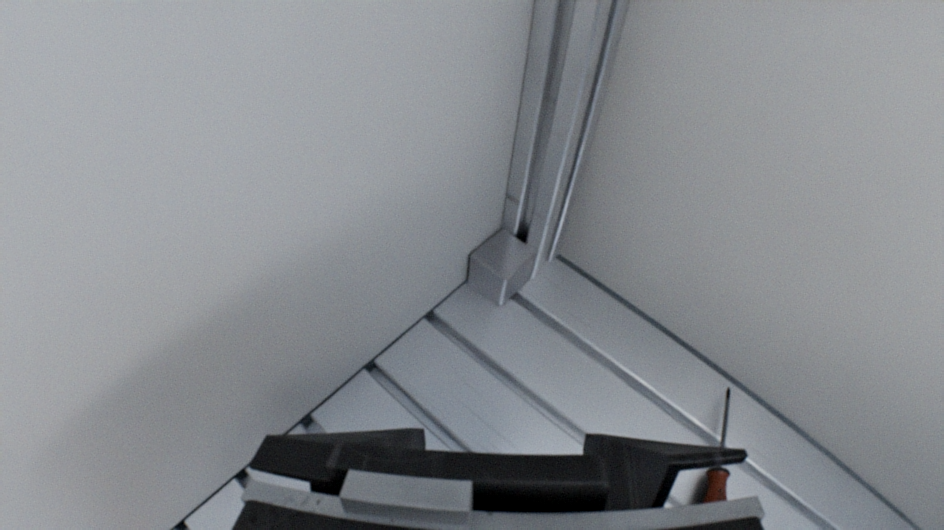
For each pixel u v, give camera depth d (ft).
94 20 0.243
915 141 0.445
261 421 0.805
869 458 0.790
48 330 0.347
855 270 0.651
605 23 0.677
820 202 0.649
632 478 0.332
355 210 0.692
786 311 0.826
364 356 0.998
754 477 0.907
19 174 0.252
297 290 0.689
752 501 0.216
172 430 0.603
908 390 0.637
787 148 0.648
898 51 0.395
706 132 0.755
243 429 0.769
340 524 0.222
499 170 0.989
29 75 0.217
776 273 0.801
